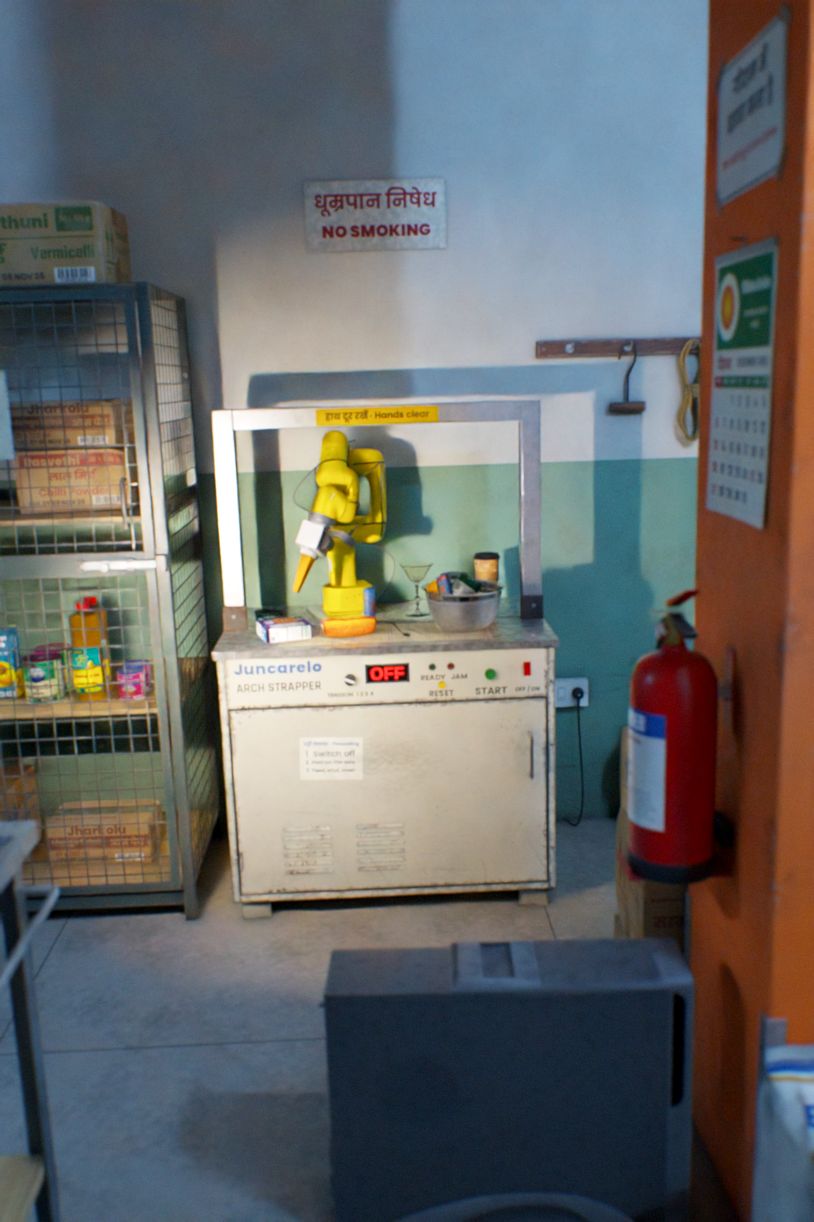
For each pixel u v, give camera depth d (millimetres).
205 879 3343
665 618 1823
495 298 3353
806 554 1586
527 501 3113
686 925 2184
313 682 2934
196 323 3333
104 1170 2112
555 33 3206
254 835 3015
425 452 3441
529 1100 1856
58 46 3160
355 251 3309
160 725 2955
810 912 1704
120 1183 2076
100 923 3088
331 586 3307
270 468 3432
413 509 3476
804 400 1541
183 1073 2402
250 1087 2348
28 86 3179
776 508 1618
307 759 2975
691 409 3446
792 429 1551
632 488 3490
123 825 3207
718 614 1911
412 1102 1860
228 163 3243
